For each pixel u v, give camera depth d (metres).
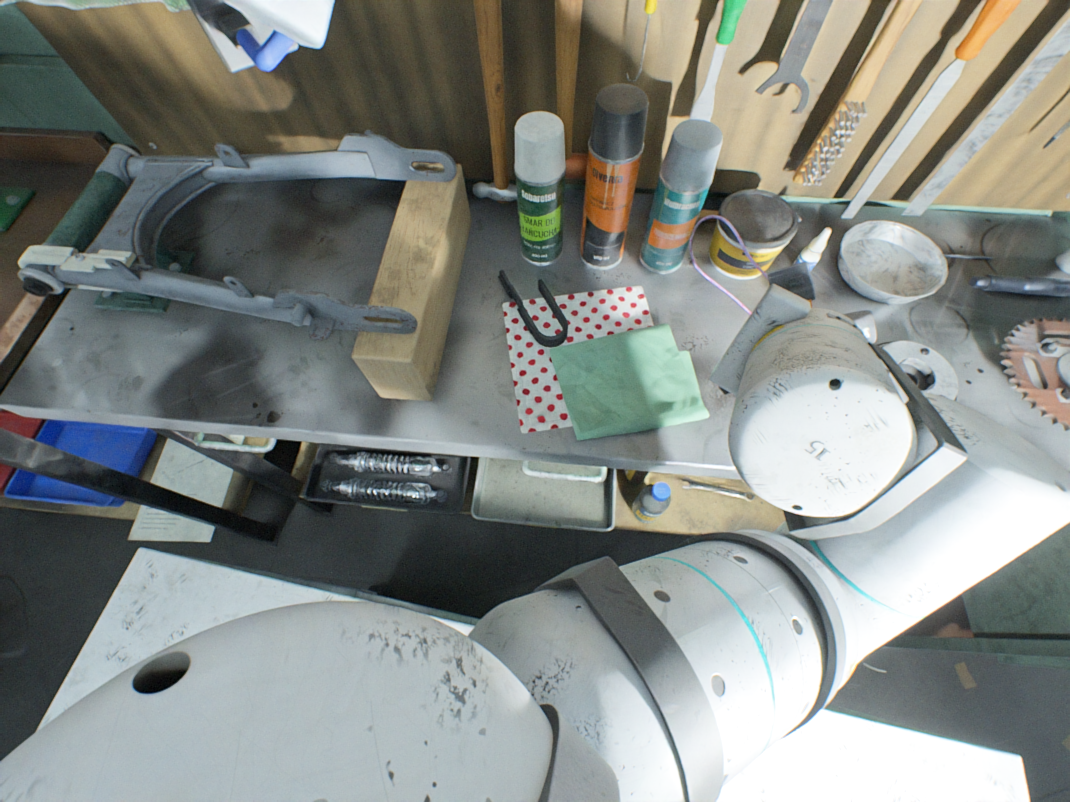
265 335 0.649
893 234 0.695
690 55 0.561
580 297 0.668
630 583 0.200
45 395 0.612
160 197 0.574
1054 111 0.579
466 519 1.380
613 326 0.646
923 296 0.630
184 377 0.621
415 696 0.082
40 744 0.063
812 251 0.648
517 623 0.190
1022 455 0.262
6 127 0.758
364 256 0.708
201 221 0.745
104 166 0.593
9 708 1.189
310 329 0.502
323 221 0.741
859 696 1.176
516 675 0.173
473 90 0.623
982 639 0.863
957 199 0.699
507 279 0.655
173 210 0.594
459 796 0.075
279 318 0.514
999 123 0.555
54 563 1.342
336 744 0.073
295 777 0.069
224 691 0.072
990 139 0.616
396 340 0.520
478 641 0.196
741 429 0.289
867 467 0.263
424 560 1.331
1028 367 0.577
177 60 0.625
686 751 0.170
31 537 1.374
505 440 0.577
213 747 0.067
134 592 0.535
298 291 0.475
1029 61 0.534
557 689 0.165
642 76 0.588
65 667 1.227
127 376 0.623
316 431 0.585
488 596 1.288
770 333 0.383
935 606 0.302
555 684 0.166
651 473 1.226
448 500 1.200
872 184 0.641
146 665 0.075
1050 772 1.105
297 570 1.324
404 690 0.082
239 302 0.504
